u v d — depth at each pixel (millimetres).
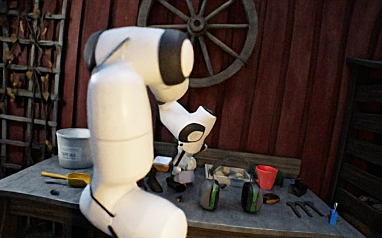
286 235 760
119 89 348
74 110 1378
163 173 1174
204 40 1287
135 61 397
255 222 799
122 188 456
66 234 1363
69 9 1296
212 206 834
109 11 1294
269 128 1323
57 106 1336
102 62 397
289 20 1273
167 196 925
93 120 363
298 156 1353
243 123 1346
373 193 1029
